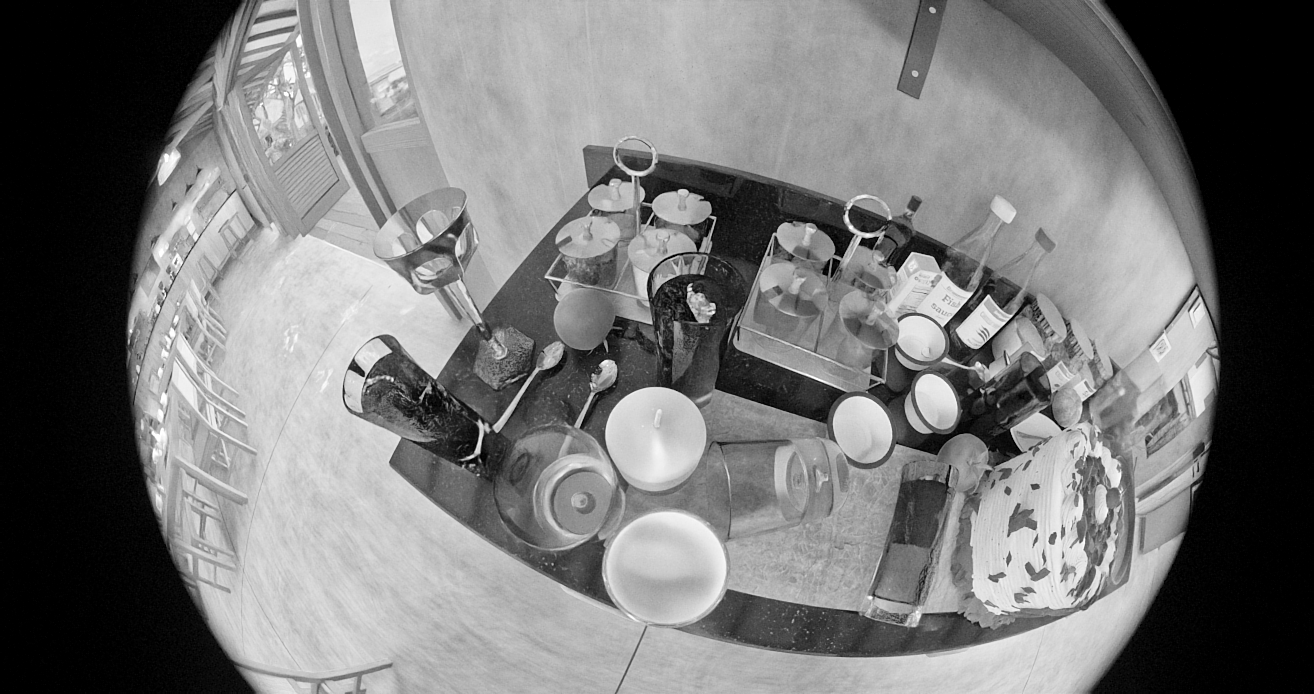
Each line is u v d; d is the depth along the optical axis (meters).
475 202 0.682
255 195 1.980
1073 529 0.099
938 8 0.150
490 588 0.849
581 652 0.757
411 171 0.729
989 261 0.361
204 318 0.909
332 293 1.588
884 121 0.301
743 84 0.337
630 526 0.154
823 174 0.397
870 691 0.605
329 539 0.780
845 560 0.239
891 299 0.366
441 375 0.334
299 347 1.325
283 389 1.143
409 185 0.785
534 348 0.359
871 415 0.305
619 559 0.162
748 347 0.362
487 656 0.690
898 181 0.354
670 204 0.376
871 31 0.219
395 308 1.514
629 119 0.426
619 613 0.281
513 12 0.298
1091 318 0.282
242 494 0.631
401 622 0.679
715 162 0.445
